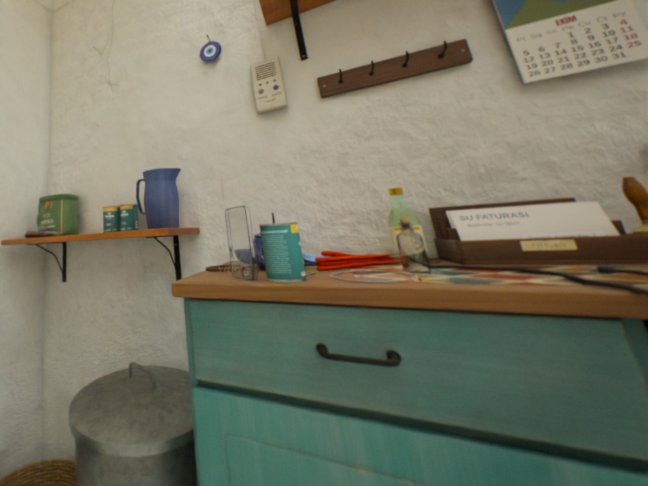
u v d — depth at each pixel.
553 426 0.369
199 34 1.252
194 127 1.187
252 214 1.022
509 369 0.395
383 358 0.457
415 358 0.440
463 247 0.633
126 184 1.301
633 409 0.344
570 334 0.375
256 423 0.523
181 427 0.702
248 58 1.127
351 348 0.478
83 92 1.533
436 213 0.770
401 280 0.487
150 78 1.338
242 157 1.073
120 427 0.702
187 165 1.173
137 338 1.148
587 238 0.555
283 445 0.498
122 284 1.222
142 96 1.342
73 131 1.519
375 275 0.559
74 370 1.264
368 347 0.468
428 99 0.843
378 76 0.894
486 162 0.763
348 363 0.476
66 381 1.274
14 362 1.240
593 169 0.676
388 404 0.445
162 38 1.345
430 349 0.434
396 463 0.430
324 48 1.002
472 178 0.771
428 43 0.865
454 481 0.400
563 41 0.717
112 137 1.387
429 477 0.412
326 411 0.486
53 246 1.448
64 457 1.216
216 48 1.171
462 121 0.800
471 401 0.406
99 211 1.347
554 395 0.373
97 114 1.459
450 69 0.831
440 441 0.413
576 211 0.600
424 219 0.803
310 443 0.481
